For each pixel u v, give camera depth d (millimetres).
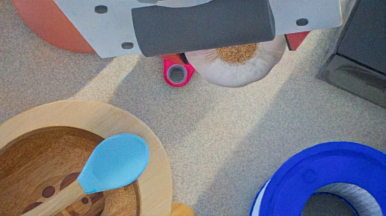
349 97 742
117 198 703
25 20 741
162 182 673
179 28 462
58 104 680
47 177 709
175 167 730
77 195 662
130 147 669
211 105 738
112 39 498
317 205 728
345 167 649
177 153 732
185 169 730
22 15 740
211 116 737
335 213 727
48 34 732
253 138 735
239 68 569
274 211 643
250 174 730
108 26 483
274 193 647
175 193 727
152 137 678
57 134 694
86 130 678
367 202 683
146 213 670
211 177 729
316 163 649
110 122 679
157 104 737
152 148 677
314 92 742
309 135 736
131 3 459
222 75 571
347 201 724
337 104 741
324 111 740
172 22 461
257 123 737
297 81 743
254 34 463
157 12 462
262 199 644
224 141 734
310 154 650
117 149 668
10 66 739
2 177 696
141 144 670
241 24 459
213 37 464
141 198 671
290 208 644
